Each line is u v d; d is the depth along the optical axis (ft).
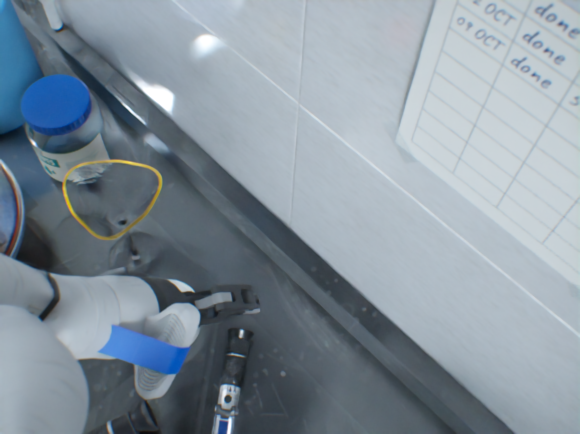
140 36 3.018
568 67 1.379
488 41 1.494
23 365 1.188
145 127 3.412
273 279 3.189
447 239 2.183
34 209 3.329
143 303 2.029
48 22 3.685
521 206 1.773
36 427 1.036
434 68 1.682
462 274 2.253
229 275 3.193
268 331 3.071
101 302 1.893
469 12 1.482
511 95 1.546
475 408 2.775
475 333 2.451
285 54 2.198
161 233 3.286
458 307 2.421
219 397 2.861
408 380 2.915
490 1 1.420
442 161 1.905
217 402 2.918
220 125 2.987
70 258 3.213
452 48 1.591
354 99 2.064
